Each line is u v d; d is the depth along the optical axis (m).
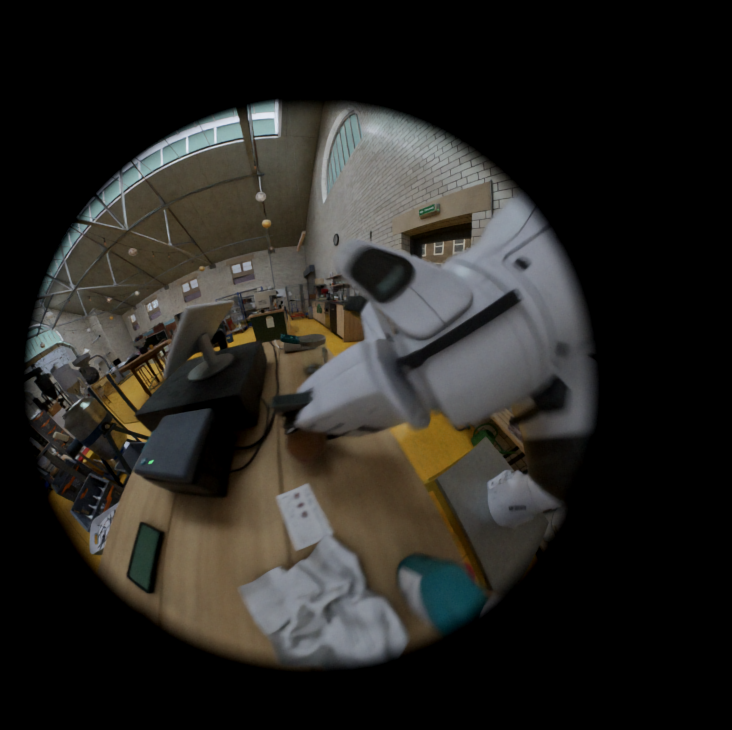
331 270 3.940
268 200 2.918
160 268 3.933
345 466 0.201
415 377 0.058
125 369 1.206
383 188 0.785
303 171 1.749
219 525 0.123
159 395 0.250
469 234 0.461
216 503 0.150
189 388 0.258
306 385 0.128
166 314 6.589
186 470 0.110
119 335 4.893
